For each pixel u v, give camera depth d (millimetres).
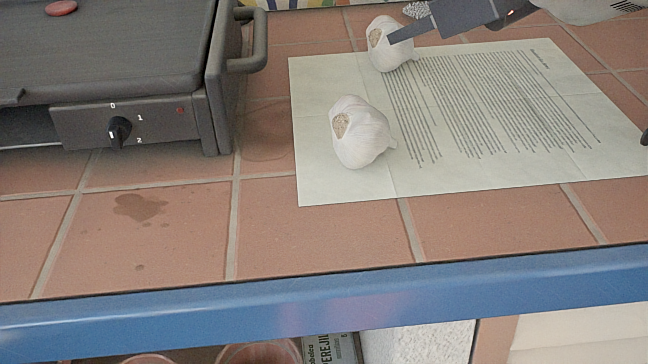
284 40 733
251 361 775
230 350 749
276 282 399
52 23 614
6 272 418
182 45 552
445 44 703
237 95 608
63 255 430
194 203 474
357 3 818
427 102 589
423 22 524
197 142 548
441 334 472
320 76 646
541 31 723
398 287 394
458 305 409
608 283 410
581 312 493
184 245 434
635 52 664
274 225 448
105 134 494
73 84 473
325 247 425
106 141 513
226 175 503
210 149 521
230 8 614
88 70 516
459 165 499
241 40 715
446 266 405
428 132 544
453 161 505
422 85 619
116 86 477
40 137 532
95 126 503
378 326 416
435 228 437
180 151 537
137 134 512
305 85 631
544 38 703
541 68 640
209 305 388
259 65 540
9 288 405
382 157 514
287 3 808
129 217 463
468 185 476
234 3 665
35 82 501
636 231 425
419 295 398
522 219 441
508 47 687
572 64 644
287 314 398
